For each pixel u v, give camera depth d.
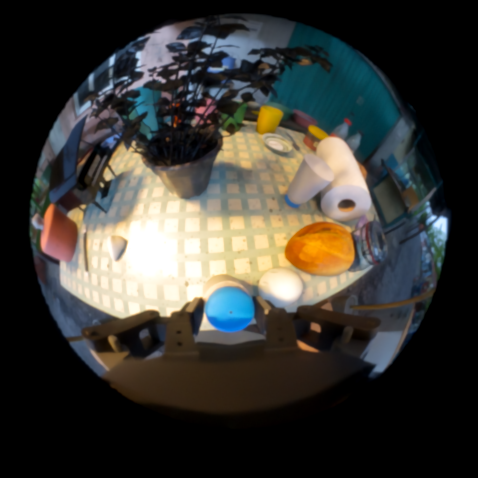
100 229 0.171
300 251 0.176
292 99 1.109
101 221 0.178
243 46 0.389
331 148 0.252
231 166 0.284
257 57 0.539
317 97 0.985
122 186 0.219
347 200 0.241
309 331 0.057
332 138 0.269
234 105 0.112
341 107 1.008
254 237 0.225
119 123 0.875
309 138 0.388
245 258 0.208
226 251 0.207
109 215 0.188
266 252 0.217
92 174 0.125
